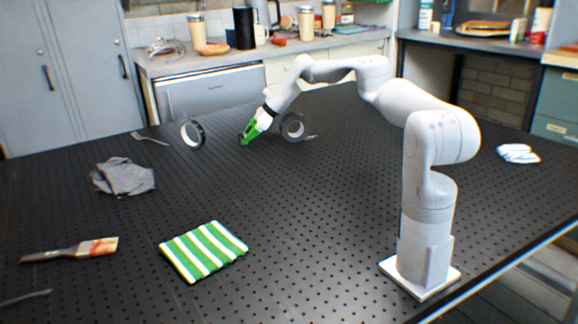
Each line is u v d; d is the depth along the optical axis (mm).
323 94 1914
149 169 1242
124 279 822
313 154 1315
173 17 2218
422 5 2173
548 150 1251
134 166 1235
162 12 2187
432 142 609
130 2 1997
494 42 1847
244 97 1950
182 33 2275
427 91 2641
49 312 752
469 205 999
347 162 1249
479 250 845
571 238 1751
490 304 1593
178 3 2213
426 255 709
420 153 623
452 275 762
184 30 2275
